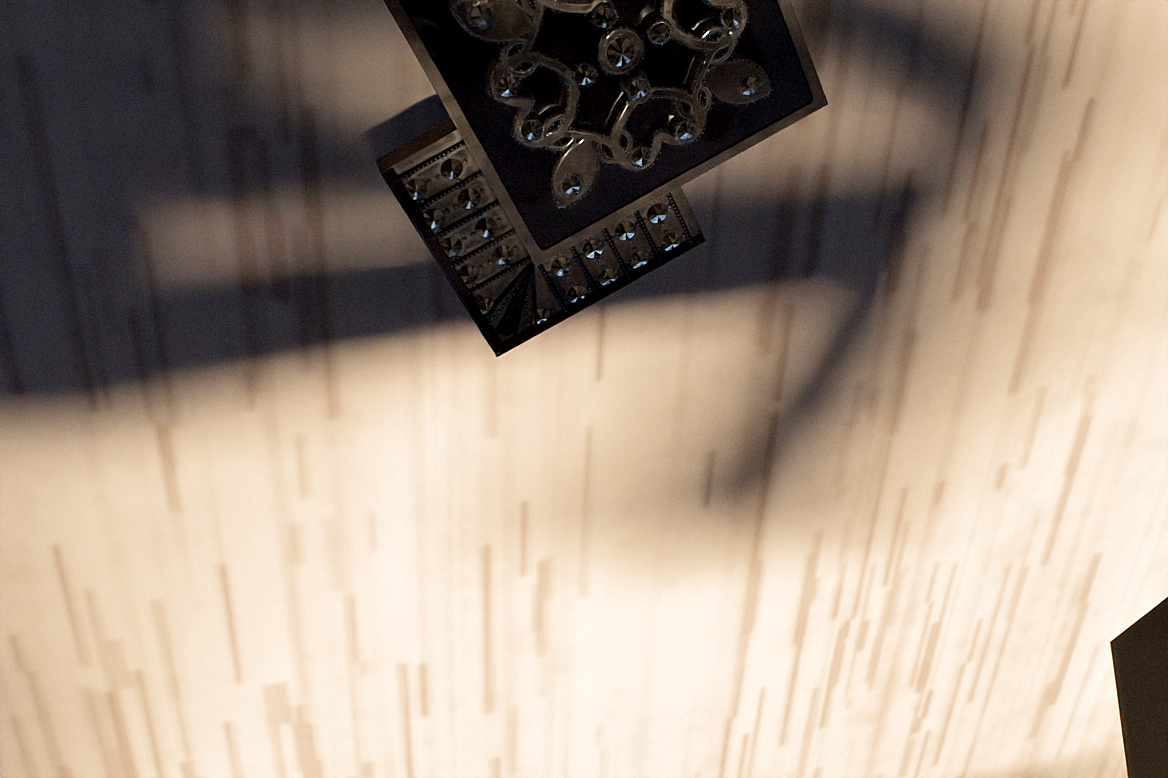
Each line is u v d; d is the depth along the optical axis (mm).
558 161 106
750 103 107
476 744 152
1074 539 160
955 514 152
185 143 105
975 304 136
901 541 152
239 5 100
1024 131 125
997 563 158
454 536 134
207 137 105
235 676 137
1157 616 91
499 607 141
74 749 137
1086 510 157
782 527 146
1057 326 140
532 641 145
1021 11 118
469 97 102
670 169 110
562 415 130
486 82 101
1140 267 139
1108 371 146
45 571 124
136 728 137
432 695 146
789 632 155
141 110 103
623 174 109
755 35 105
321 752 146
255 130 106
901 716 170
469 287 112
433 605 139
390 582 135
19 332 110
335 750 147
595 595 144
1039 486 153
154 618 130
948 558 156
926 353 137
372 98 107
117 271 109
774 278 127
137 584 127
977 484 150
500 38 99
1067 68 123
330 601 135
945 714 172
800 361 134
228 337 115
